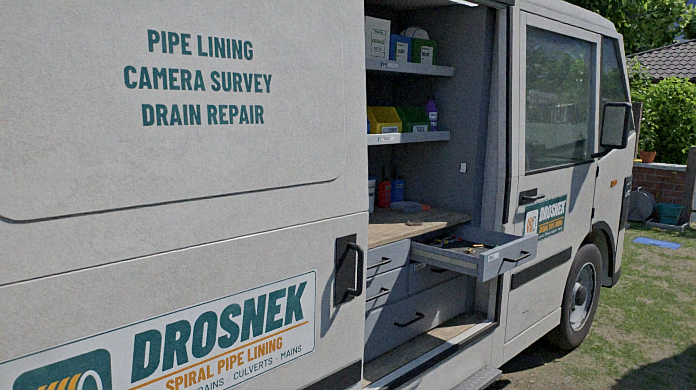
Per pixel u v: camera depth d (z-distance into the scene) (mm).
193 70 1117
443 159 2437
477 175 2357
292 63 1311
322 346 1492
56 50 924
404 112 2419
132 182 1036
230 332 1249
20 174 895
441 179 2455
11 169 885
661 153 8874
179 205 1116
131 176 1033
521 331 2630
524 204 2456
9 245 893
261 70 1244
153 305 1095
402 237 2008
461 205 2401
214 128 1162
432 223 2188
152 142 1060
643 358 3287
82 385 1009
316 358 1480
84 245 981
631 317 3916
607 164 3236
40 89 909
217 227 1186
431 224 2171
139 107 1037
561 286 2950
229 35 1176
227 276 1221
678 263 5265
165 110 1076
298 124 1337
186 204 1127
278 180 1300
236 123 1202
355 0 1467
